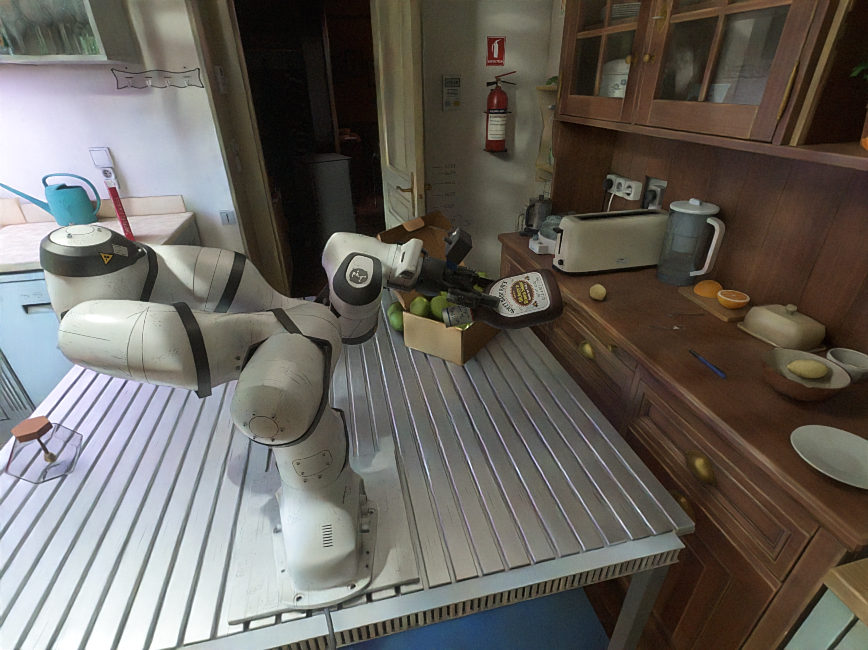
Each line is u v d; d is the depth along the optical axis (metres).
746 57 1.219
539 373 1.192
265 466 0.916
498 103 2.297
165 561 0.737
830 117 0.875
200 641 0.632
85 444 0.986
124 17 1.875
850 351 0.999
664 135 1.175
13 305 1.777
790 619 0.778
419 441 0.974
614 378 1.237
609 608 1.421
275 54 4.296
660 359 1.052
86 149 2.088
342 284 0.765
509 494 0.847
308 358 0.570
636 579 0.912
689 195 1.473
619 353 1.177
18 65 1.893
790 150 0.860
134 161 2.155
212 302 0.730
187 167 2.218
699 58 1.369
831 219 1.060
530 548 0.749
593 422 1.021
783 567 0.779
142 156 2.152
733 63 1.259
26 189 2.110
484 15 2.194
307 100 4.560
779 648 0.816
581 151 1.804
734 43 1.249
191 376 0.573
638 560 0.741
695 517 0.977
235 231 2.415
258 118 4.538
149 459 0.937
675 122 1.133
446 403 1.087
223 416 1.055
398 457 0.949
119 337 0.554
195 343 0.565
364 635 0.665
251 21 4.150
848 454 0.774
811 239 1.110
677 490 1.024
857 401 0.908
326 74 4.069
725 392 0.940
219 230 2.394
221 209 2.346
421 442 0.971
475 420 1.031
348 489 0.716
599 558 0.735
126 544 0.775
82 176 2.136
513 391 1.129
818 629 0.651
